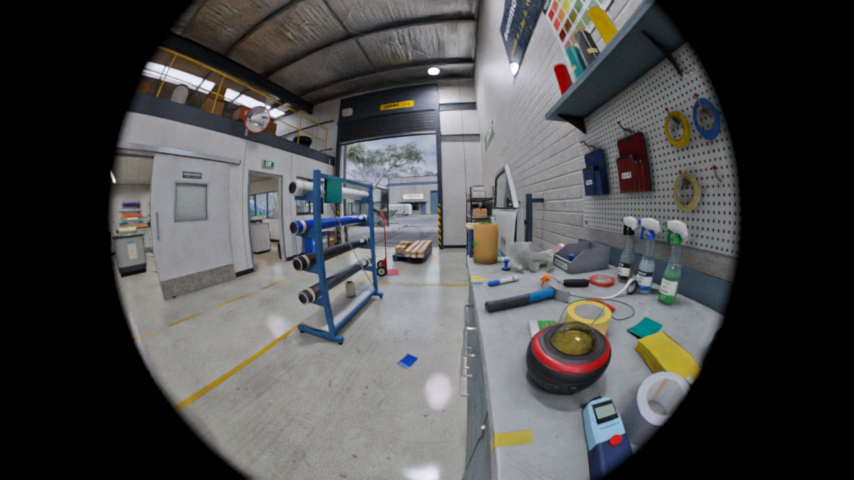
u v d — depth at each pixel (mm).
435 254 5205
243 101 4732
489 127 3988
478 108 5327
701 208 175
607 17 268
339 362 1241
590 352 180
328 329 1483
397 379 1121
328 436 540
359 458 438
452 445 559
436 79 5684
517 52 1568
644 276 361
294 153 4430
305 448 401
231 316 1440
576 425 108
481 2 2301
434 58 4683
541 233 1688
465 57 4581
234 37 1828
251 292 2201
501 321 446
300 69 4197
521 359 292
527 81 1582
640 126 428
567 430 107
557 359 194
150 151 730
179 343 565
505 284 692
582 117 843
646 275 354
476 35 3537
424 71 5319
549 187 1489
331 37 3276
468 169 5776
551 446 93
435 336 1691
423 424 723
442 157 5875
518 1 1055
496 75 2718
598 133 739
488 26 2405
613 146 640
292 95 5263
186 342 651
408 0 2467
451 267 3991
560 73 782
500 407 190
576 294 508
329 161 6074
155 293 874
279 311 1875
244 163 2898
